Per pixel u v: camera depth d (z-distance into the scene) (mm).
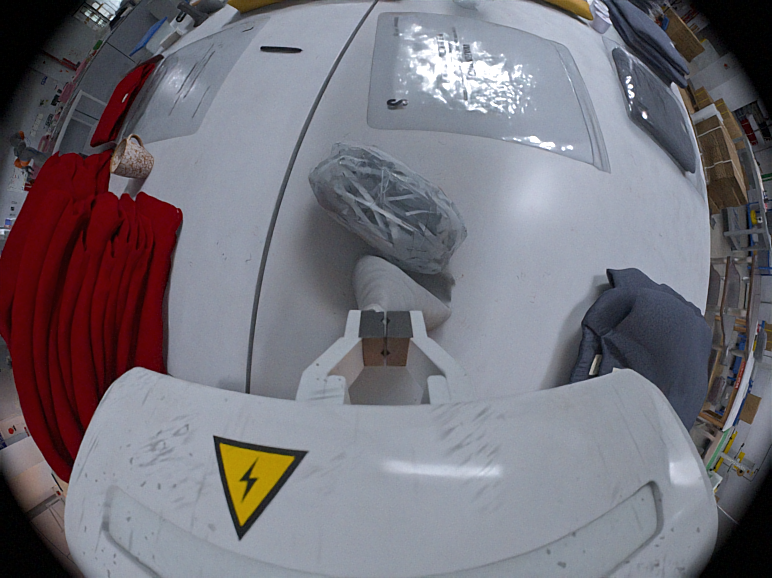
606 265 296
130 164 268
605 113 265
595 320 265
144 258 270
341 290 328
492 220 307
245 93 313
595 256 297
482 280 314
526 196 300
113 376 254
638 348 210
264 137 318
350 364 77
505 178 300
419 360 78
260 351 344
